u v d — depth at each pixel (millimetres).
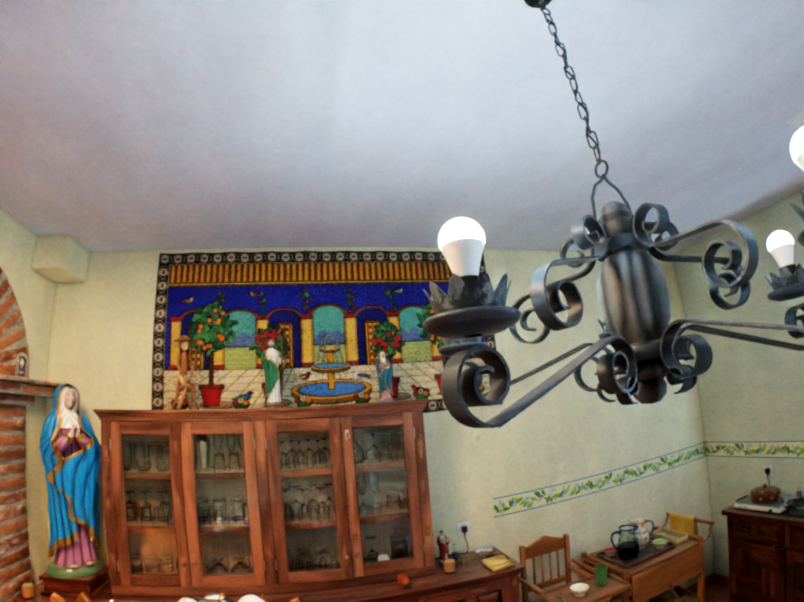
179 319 2322
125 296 2279
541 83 1334
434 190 2068
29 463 1731
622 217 744
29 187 1505
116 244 2242
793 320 677
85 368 2102
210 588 1741
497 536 2406
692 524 2382
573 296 632
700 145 1706
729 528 2224
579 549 2494
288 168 1745
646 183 2088
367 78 1271
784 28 969
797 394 2204
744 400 2638
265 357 2209
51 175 1464
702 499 2829
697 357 572
